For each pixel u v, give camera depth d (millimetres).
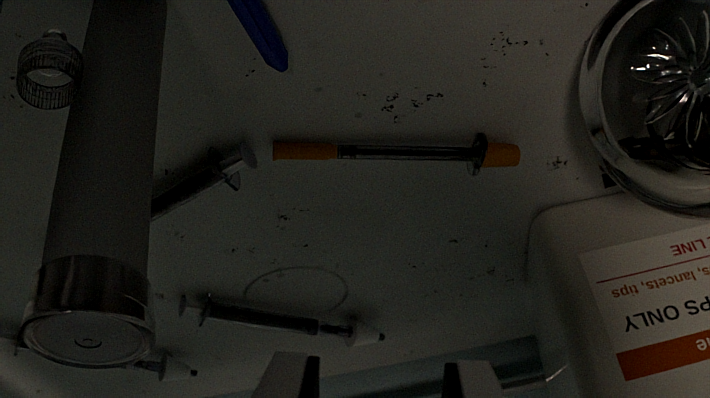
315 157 280
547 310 332
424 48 251
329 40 242
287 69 250
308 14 232
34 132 256
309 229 331
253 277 359
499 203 335
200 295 366
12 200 285
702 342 277
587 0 241
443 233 349
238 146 279
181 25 228
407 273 376
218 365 437
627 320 291
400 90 266
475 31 247
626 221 325
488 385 102
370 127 281
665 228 318
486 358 495
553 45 257
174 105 256
